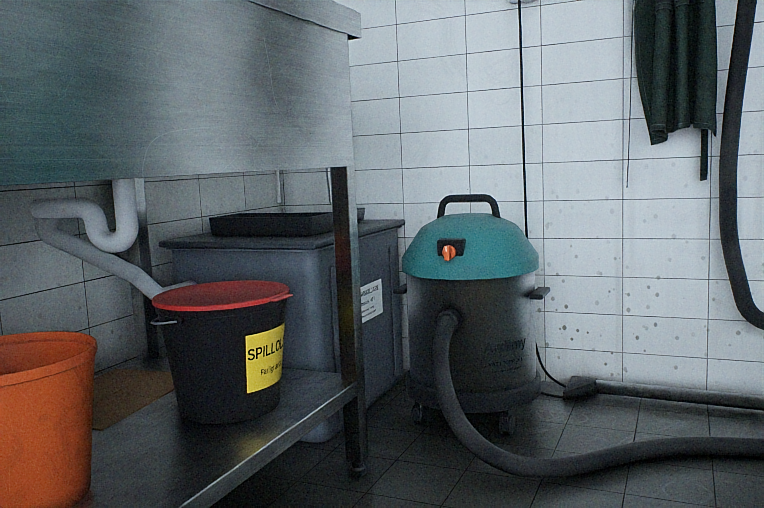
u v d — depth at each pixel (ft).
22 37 2.072
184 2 2.738
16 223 4.257
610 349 5.916
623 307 5.824
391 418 5.460
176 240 5.304
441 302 4.937
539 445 4.830
